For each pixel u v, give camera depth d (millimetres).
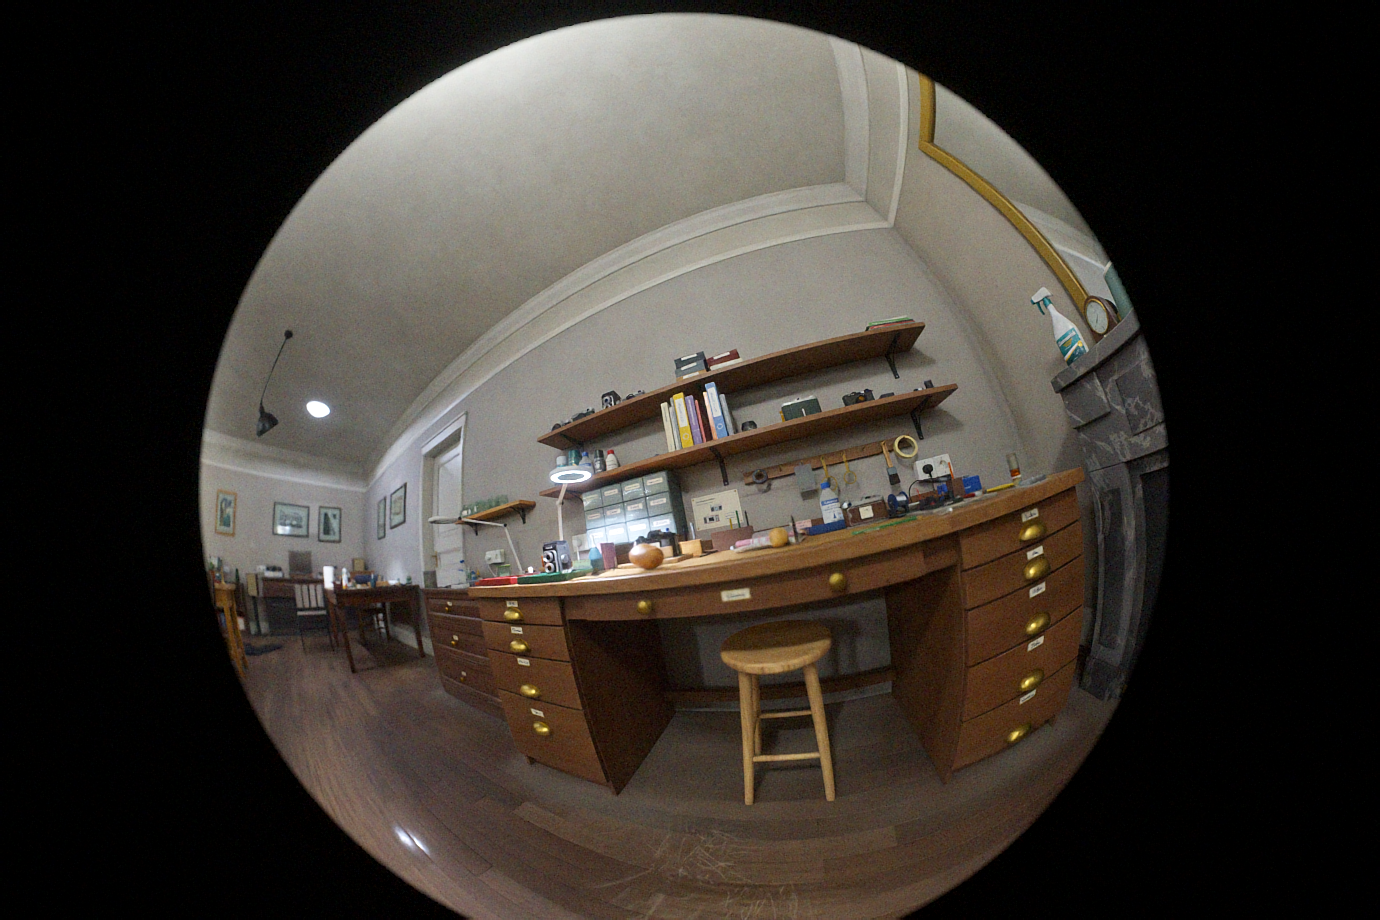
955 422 884
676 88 485
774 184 1129
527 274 1537
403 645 2069
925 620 575
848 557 468
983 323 760
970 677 350
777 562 511
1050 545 314
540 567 1485
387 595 1680
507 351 1914
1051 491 311
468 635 1149
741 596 548
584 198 1105
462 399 2075
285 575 1490
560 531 1244
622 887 230
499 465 1725
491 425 1827
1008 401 777
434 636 1290
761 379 1147
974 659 355
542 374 1696
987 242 480
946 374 909
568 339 1662
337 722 471
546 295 1741
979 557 390
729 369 1041
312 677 712
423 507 2147
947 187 464
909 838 198
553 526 1483
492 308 1717
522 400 1730
